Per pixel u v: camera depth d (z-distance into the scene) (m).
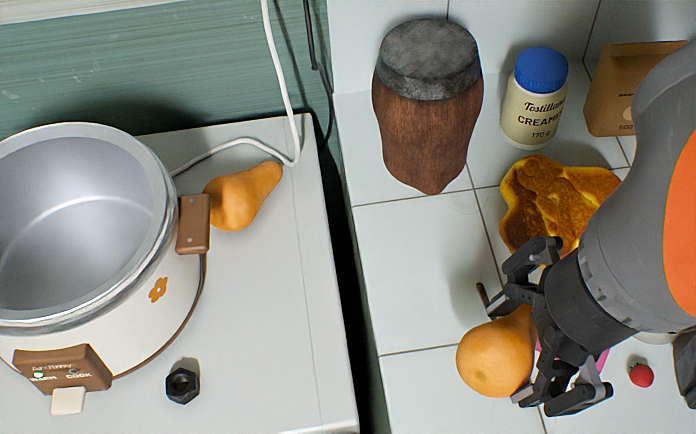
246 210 0.879
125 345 0.759
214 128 1.015
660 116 0.442
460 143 0.883
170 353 0.833
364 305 1.047
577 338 0.556
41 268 0.838
